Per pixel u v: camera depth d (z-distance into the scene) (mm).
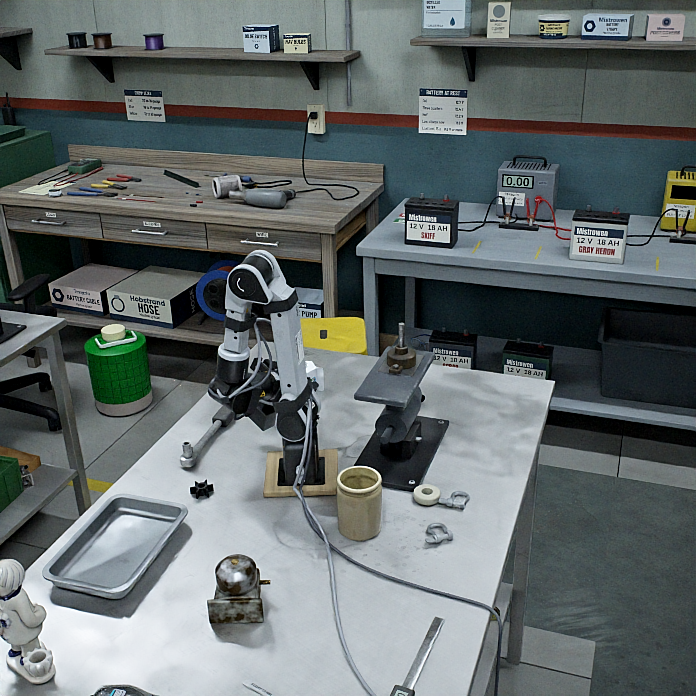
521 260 2942
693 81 3112
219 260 4126
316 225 3176
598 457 3231
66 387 2757
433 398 1923
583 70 3220
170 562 1437
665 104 3176
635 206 3368
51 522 2942
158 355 4102
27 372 3970
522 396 1922
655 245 3051
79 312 3961
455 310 3820
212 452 1741
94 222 3536
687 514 2906
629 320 3390
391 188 3676
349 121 3611
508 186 3303
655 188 3314
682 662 2323
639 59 3141
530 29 3221
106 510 1532
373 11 3386
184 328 3774
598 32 3005
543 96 3308
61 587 1380
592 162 3352
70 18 3843
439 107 3457
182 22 3673
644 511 2926
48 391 3798
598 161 3342
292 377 1536
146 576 1407
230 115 3783
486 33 3280
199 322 3790
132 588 1382
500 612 2161
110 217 3498
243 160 3833
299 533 1499
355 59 3491
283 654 1248
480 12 3255
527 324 3733
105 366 3462
